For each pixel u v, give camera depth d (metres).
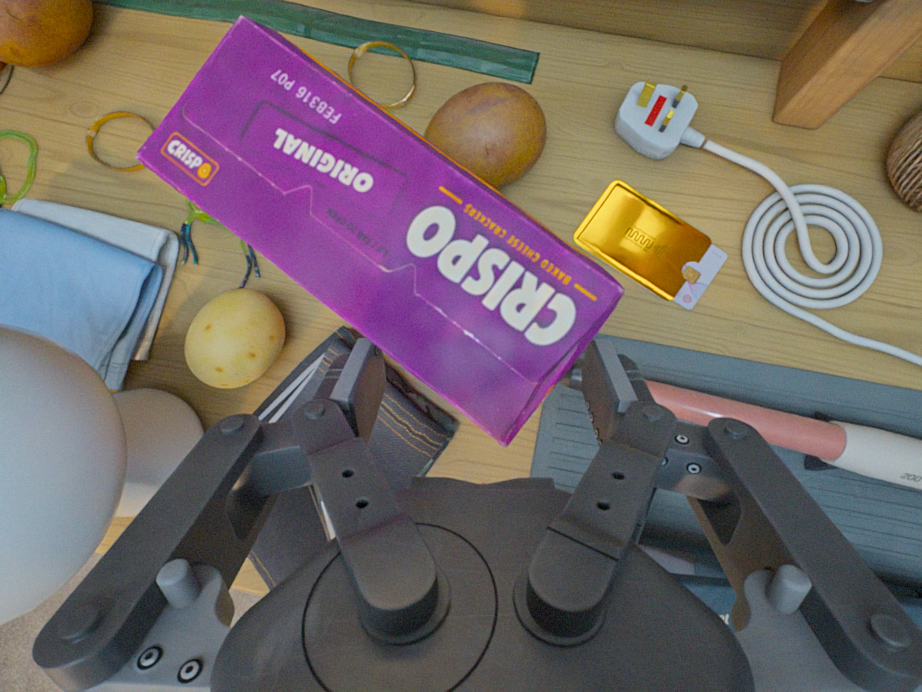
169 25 0.403
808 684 0.072
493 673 0.067
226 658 0.070
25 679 1.065
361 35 0.391
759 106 0.371
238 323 0.307
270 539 0.320
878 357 0.341
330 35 0.393
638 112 0.349
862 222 0.349
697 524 0.329
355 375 0.135
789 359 0.344
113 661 0.072
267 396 0.357
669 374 0.344
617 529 0.082
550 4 0.368
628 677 0.067
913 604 0.273
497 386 0.140
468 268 0.142
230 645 0.071
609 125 0.374
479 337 0.141
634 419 0.116
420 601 0.069
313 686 0.066
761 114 0.370
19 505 0.192
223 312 0.307
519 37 0.387
